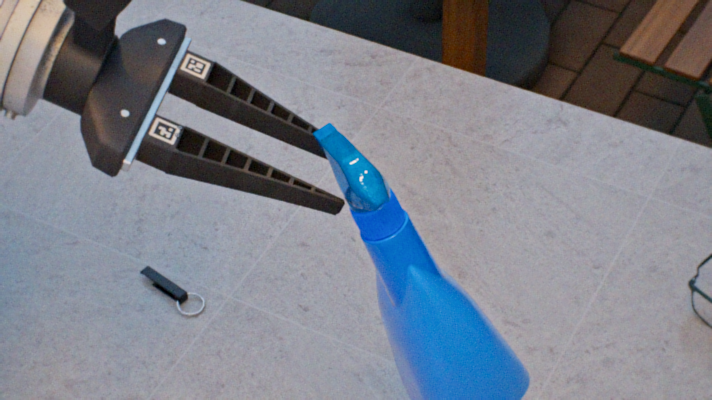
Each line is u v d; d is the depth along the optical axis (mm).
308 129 1018
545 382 1214
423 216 1360
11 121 1476
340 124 1458
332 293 1294
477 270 1308
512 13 2679
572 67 2658
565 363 1228
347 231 1349
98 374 1234
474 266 1312
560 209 1361
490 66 2574
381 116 1465
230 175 969
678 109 2564
